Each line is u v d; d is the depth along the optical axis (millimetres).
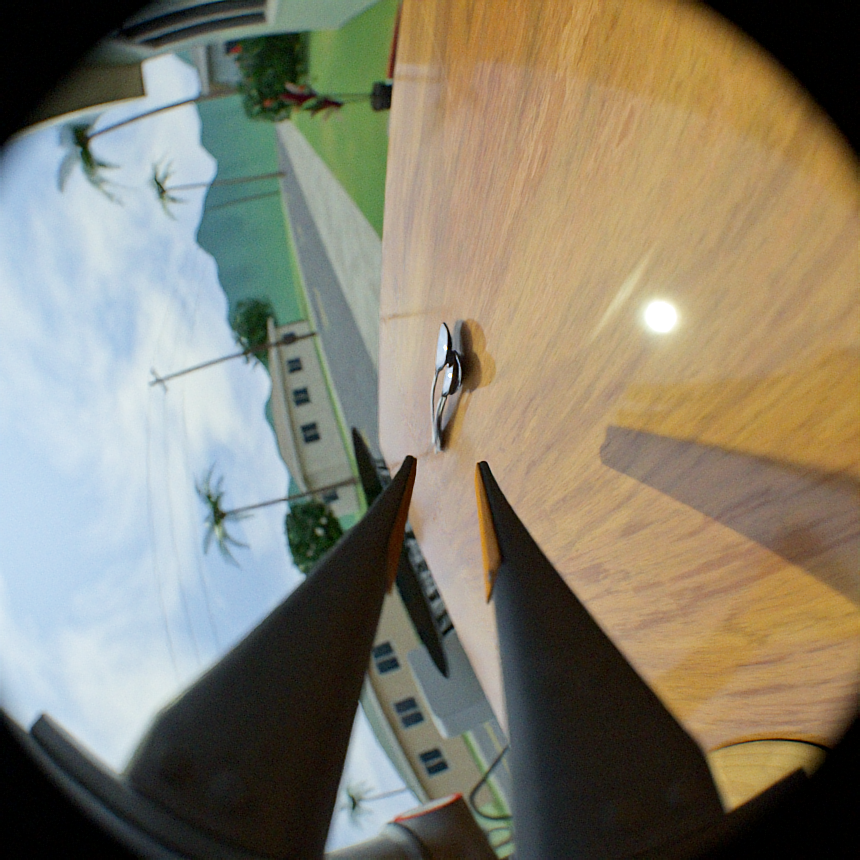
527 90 81
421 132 160
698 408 77
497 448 205
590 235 93
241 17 1103
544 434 156
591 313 107
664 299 77
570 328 119
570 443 139
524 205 115
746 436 63
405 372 343
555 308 123
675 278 71
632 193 71
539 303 131
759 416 58
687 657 88
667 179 59
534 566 66
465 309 191
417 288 249
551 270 117
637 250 79
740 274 52
